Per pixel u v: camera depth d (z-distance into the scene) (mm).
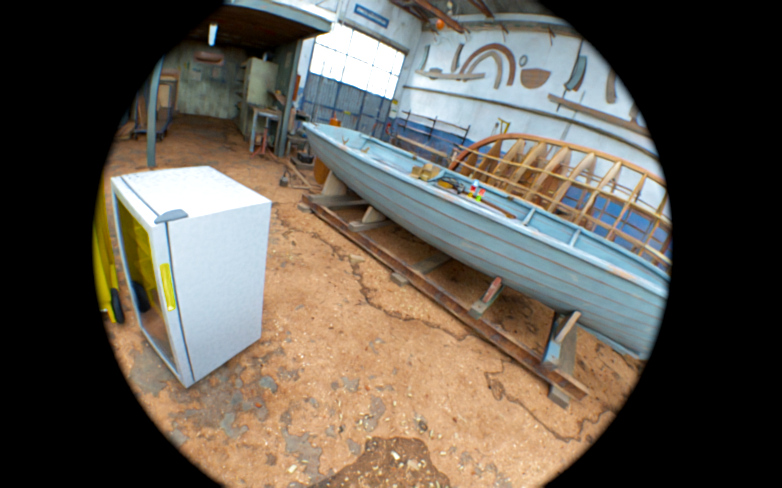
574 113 5656
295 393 1195
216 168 3516
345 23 7968
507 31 6702
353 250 2577
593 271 1394
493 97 7425
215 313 1009
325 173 3651
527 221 2595
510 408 1450
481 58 7563
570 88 5602
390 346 1647
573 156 5809
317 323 1635
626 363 2172
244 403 1071
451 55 8537
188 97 6609
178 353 905
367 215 2611
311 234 2643
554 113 6065
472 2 6420
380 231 3212
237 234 943
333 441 1050
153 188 824
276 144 4966
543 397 1563
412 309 2026
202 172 1078
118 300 1073
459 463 1094
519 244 1584
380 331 1737
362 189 2450
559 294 1662
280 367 1291
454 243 1940
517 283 1835
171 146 3840
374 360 1514
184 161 3410
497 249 1711
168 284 769
